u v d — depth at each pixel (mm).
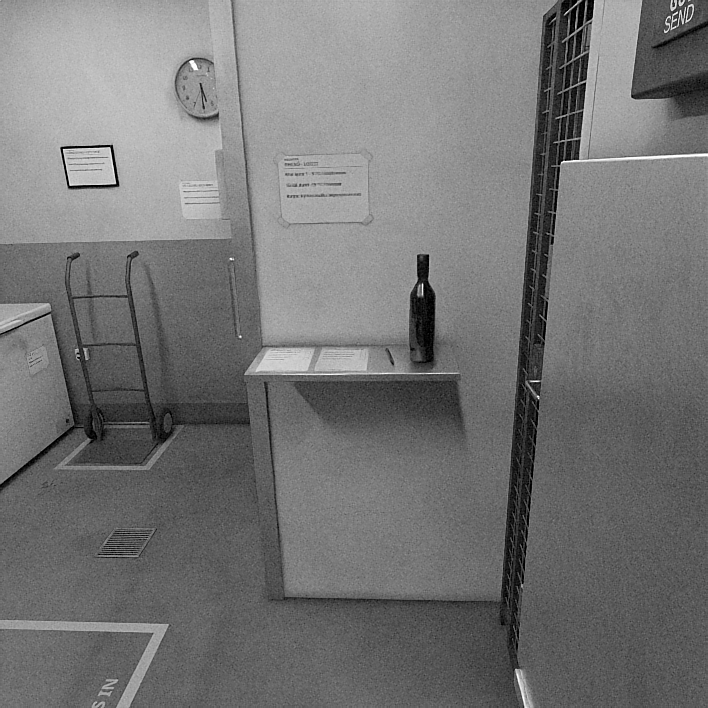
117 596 2108
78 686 1738
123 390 3247
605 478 466
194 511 2629
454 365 1521
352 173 1559
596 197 480
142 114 2961
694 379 329
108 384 3504
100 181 3082
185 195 3087
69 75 2920
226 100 1507
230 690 1708
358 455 1857
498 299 1654
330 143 1539
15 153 3069
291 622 1960
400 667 1769
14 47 2891
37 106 2980
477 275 1635
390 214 1592
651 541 385
